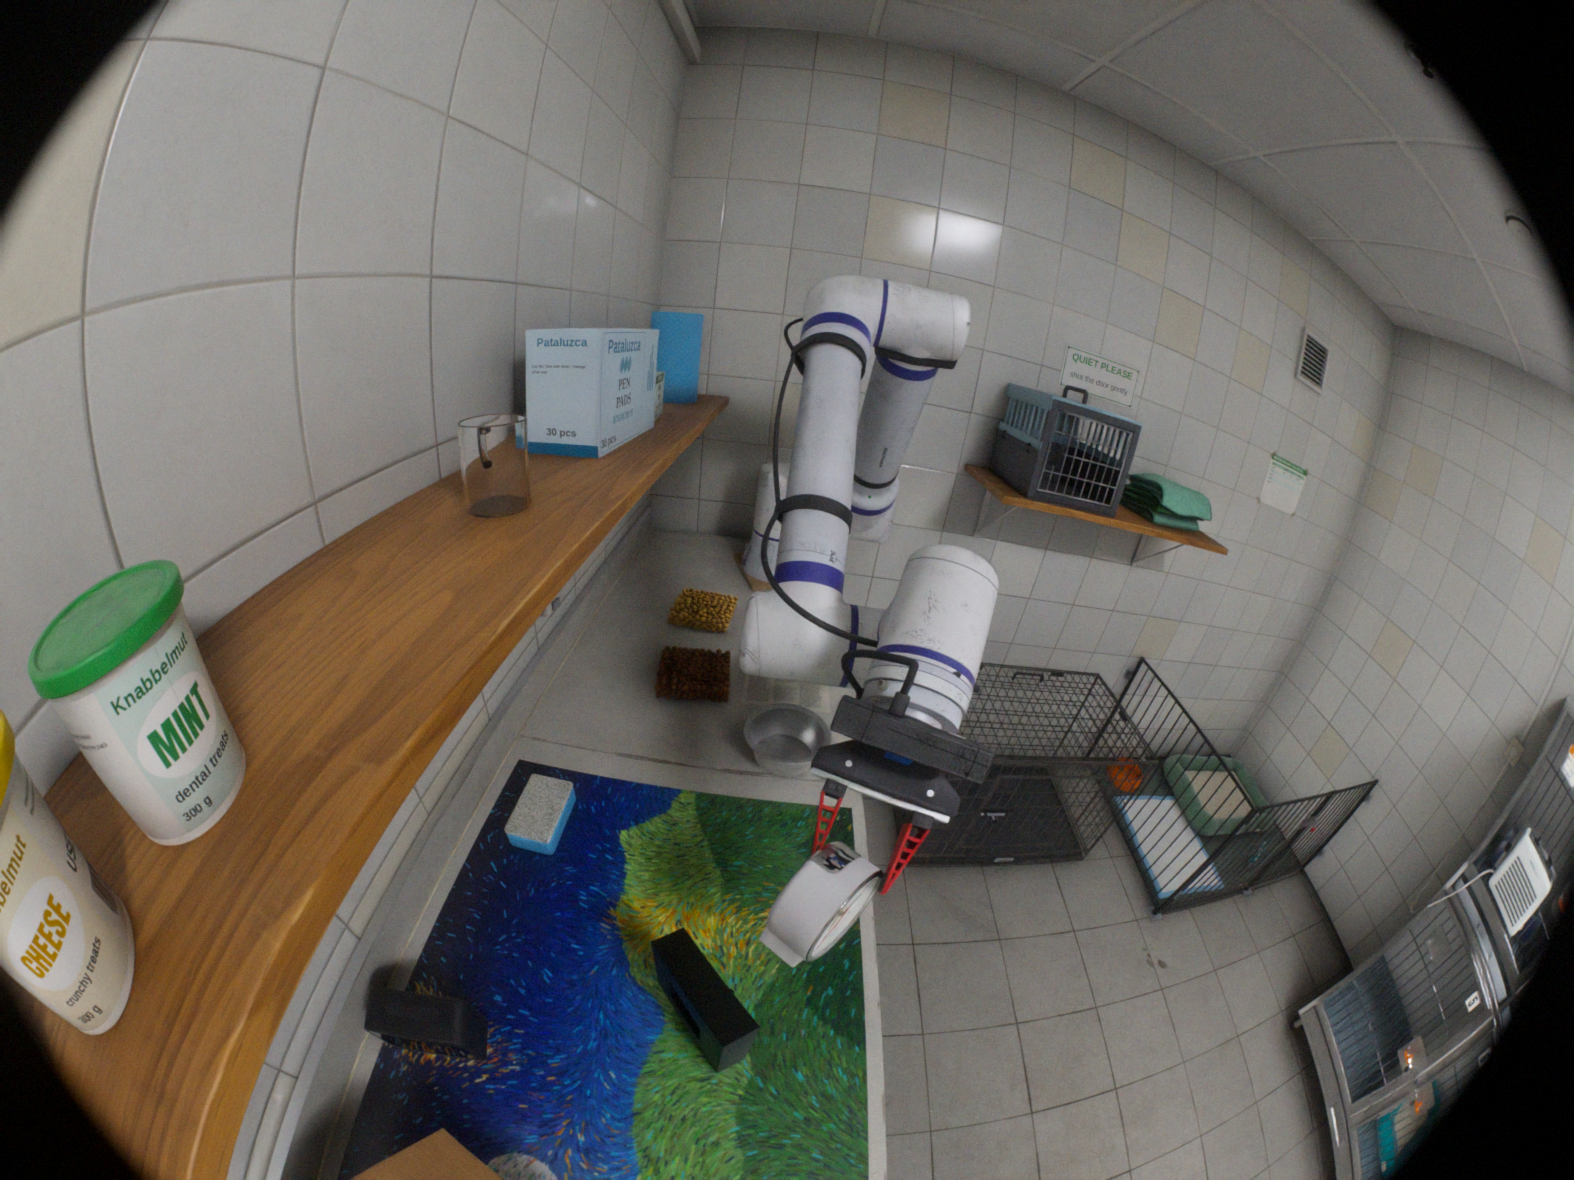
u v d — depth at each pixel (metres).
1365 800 1.087
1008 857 1.593
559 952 0.489
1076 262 1.152
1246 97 0.429
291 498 0.308
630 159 0.826
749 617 0.562
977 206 1.113
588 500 0.494
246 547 0.265
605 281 0.902
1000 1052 0.984
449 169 0.366
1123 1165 0.554
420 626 0.277
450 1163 0.182
